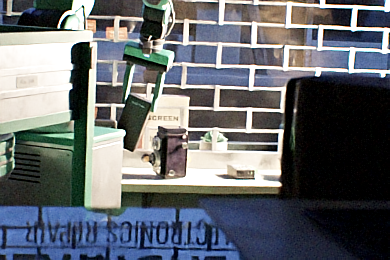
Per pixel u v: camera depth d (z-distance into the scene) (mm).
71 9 2124
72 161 2033
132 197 2992
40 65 1795
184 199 3019
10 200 2097
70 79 1898
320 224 585
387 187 739
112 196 2175
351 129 751
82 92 1930
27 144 2071
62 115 1877
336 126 758
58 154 2041
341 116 755
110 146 2144
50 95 1837
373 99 739
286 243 545
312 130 770
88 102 1930
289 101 779
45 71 1807
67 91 1892
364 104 744
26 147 2069
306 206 646
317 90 765
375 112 739
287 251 528
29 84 1766
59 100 1868
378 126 739
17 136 2074
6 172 1833
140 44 2716
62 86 1868
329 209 620
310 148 772
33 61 1772
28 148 2067
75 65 1905
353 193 755
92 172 2081
